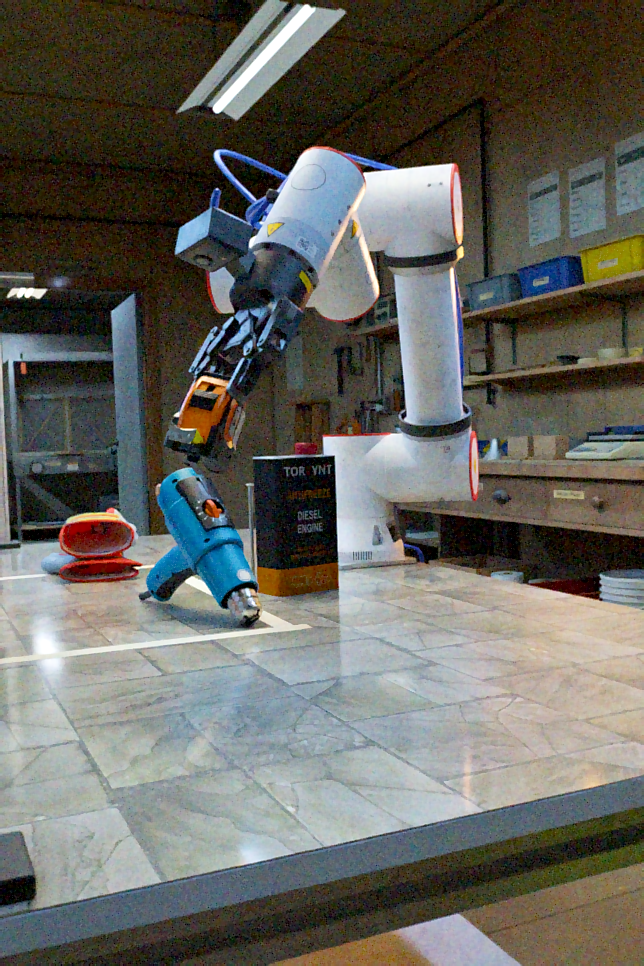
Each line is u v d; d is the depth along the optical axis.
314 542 1.315
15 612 1.235
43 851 0.500
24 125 5.611
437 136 4.781
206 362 0.942
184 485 1.156
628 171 3.550
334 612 1.167
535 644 0.955
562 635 0.993
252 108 5.462
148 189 6.638
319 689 0.810
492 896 0.553
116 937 0.463
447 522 4.400
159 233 6.680
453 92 4.625
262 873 0.483
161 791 0.583
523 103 4.120
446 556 4.403
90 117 5.517
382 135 5.314
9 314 10.379
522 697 0.765
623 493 2.776
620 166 3.588
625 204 3.574
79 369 10.413
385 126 5.277
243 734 0.692
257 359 0.871
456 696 0.775
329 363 6.121
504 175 4.276
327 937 0.510
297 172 0.981
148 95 5.199
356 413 5.747
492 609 1.153
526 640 0.975
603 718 0.702
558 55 3.887
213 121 5.663
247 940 0.493
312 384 6.390
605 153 3.662
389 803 0.553
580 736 0.662
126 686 0.840
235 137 5.978
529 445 3.636
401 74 5.014
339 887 0.512
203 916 0.481
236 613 1.090
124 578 1.495
